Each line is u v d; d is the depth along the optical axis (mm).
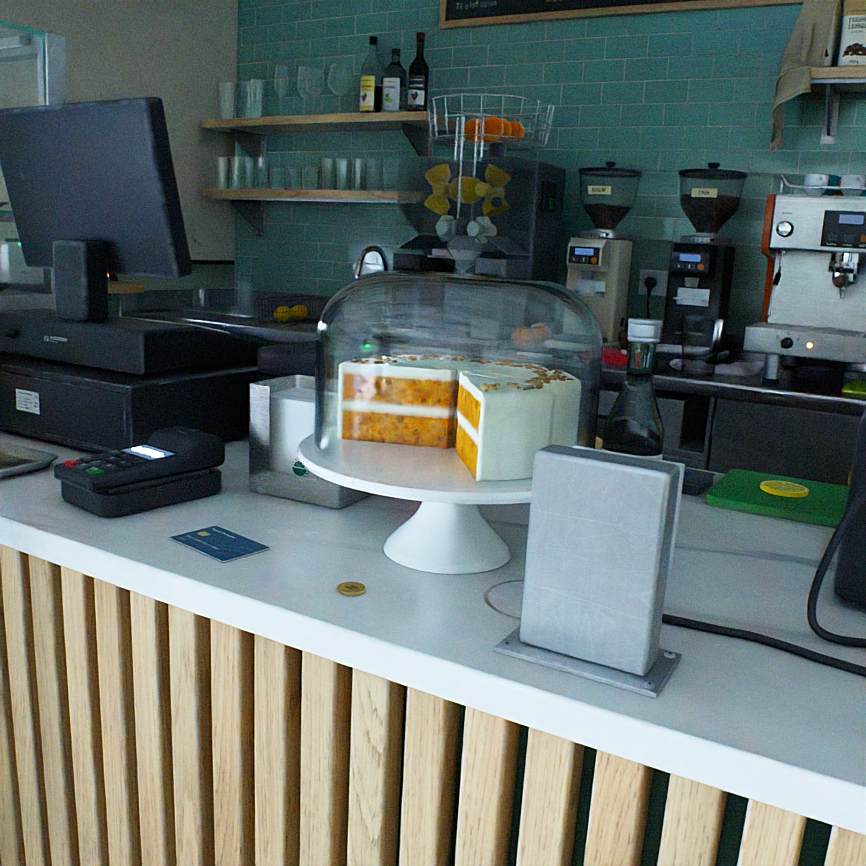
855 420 2104
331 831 733
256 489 970
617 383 2382
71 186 1157
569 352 2733
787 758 499
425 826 678
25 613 910
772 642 644
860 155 2562
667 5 2738
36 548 817
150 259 1136
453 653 612
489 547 787
